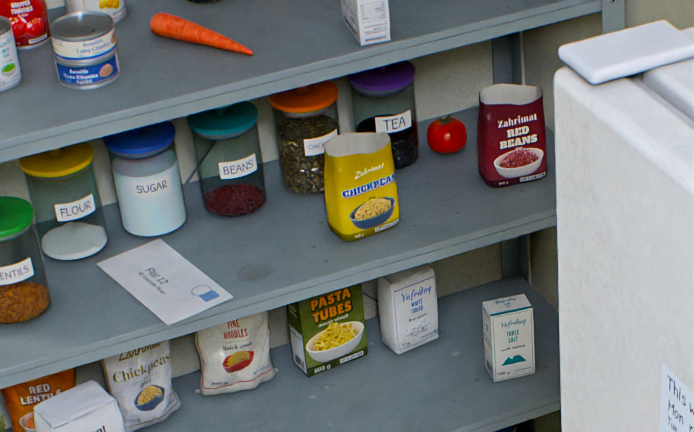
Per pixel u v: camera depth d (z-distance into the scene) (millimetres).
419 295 3107
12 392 2893
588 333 1570
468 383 3078
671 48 1458
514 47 3067
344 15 2580
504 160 2849
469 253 3300
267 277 2697
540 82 3094
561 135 1496
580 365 1607
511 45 3075
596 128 1433
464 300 3284
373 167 2716
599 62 1443
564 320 1609
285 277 2695
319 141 2828
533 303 3267
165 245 2778
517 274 3347
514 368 3073
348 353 3131
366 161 2704
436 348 3166
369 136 2758
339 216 2740
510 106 2803
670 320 1418
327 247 2758
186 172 2949
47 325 2617
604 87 1443
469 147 2993
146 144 2710
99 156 2864
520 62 3063
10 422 3052
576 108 1455
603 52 1458
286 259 2735
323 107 2798
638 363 1496
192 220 2840
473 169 2933
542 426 3577
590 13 2847
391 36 2552
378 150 2708
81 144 2718
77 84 2454
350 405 3042
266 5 2654
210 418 3028
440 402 3038
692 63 1462
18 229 2534
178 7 2661
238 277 2700
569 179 1509
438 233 2778
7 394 2895
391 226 2788
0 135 2361
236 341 3019
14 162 2804
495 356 3046
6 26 2444
